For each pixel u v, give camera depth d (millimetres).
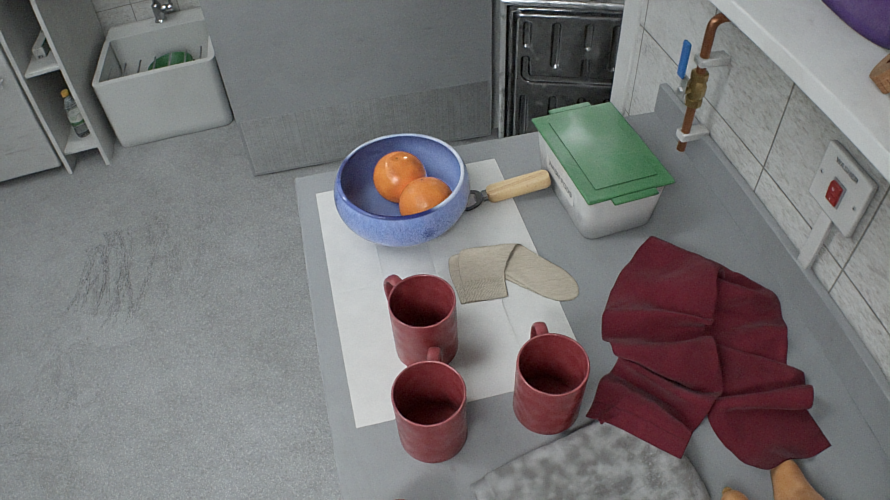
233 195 2381
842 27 496
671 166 1065
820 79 446
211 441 1744
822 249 817
